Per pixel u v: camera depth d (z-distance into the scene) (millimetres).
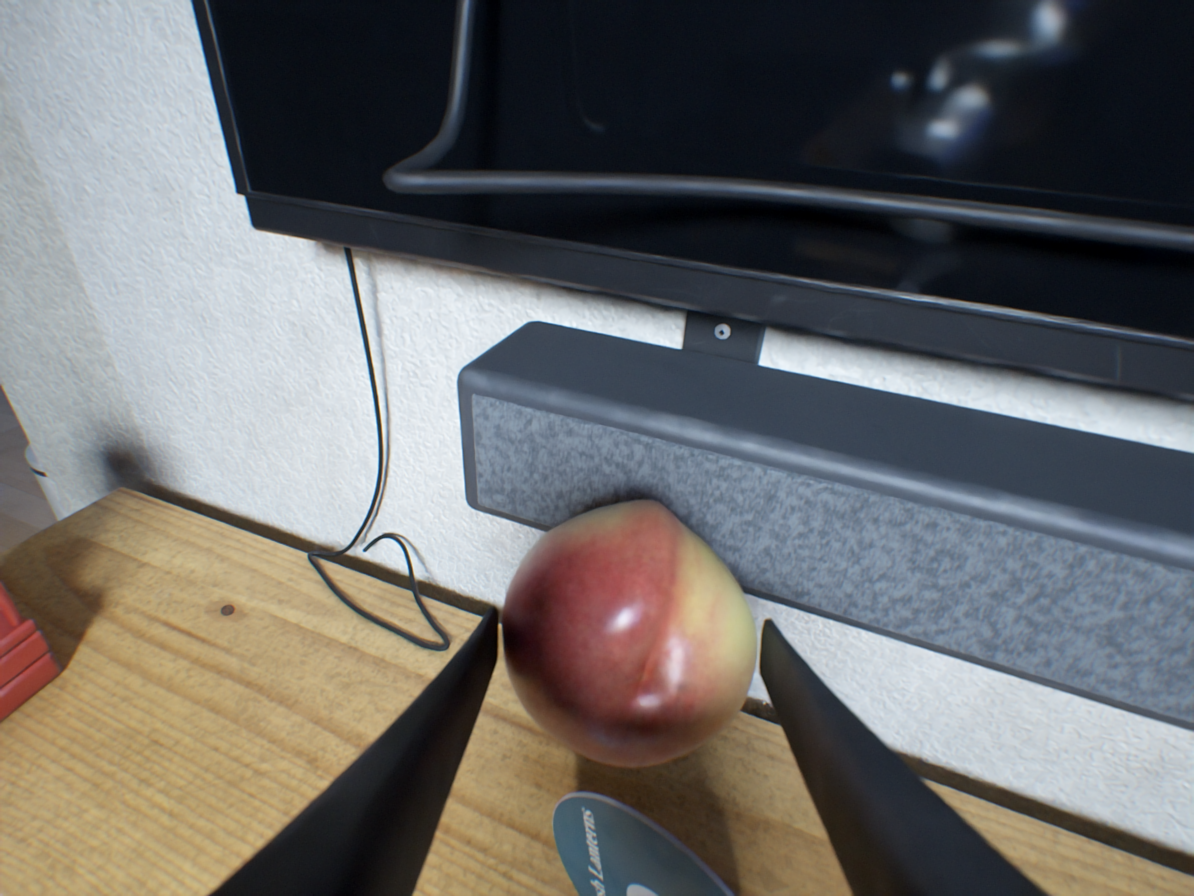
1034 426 273
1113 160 185
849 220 219
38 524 1293
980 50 185
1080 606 231
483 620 190
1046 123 187
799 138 212
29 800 343
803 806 362
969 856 103
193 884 314
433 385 429
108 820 337
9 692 379
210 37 276
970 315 219
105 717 386
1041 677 253
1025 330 215
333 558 575
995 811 365
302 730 386
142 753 368
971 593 245
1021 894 95
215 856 325
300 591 481
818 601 274
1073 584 228
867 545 252
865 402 284
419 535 512
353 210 291
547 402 281
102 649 428
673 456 267
